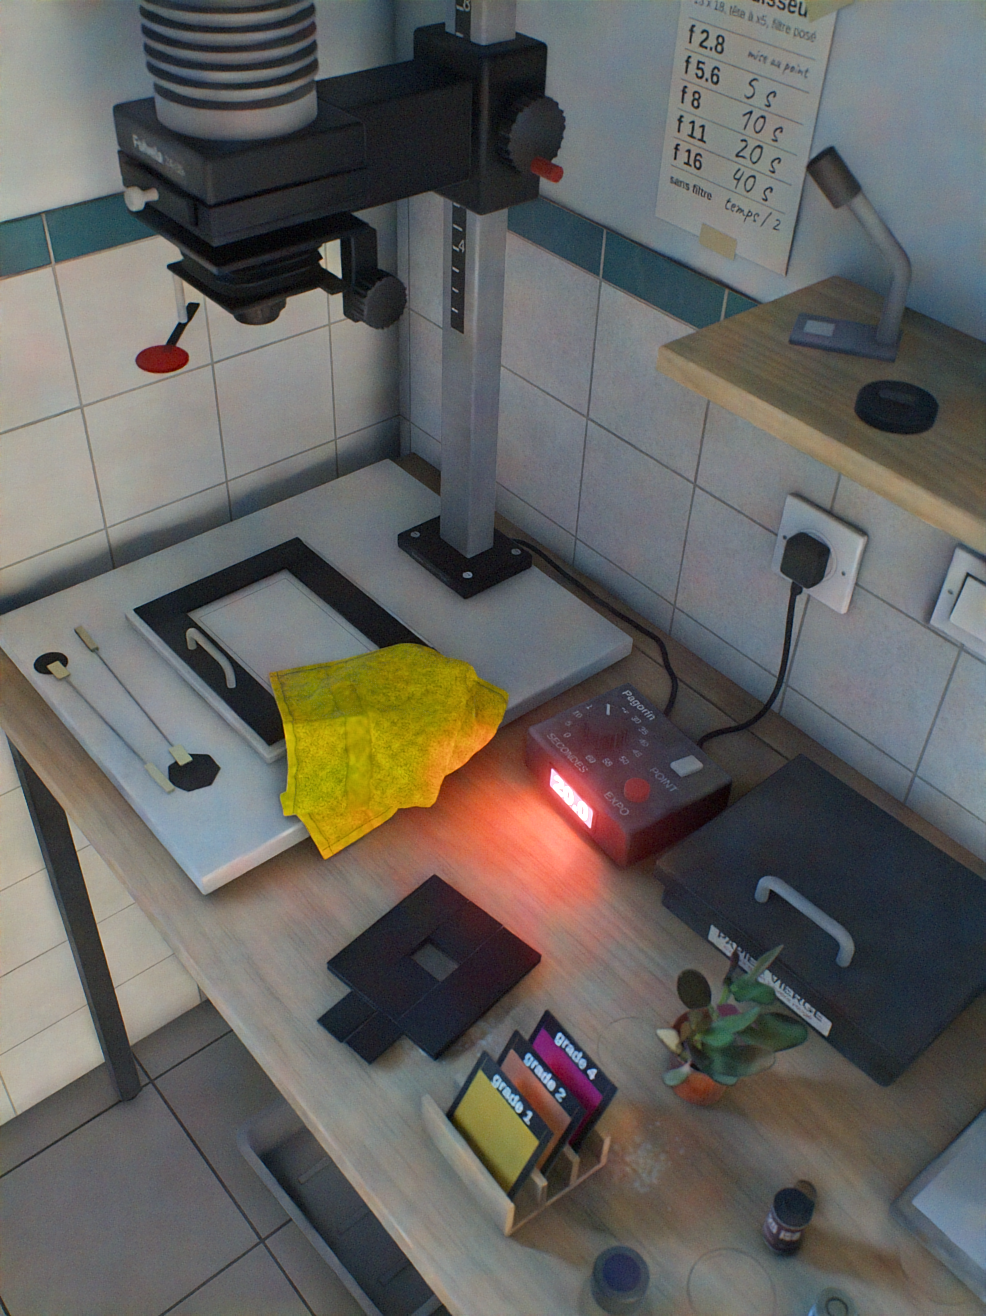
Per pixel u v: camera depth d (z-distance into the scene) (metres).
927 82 0.881
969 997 0.965
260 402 1.433
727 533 1.215
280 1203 1.683
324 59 1.262
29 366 1.227
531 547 1.417
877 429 0.827
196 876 1.060
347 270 1.007
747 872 1.041
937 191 0.908
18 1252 1.689
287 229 0.973
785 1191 0.853
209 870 1.060
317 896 1.077
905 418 0.818
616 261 1.180
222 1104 1.856
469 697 1.179
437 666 1.181
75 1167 1.778
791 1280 0.853
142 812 1.113
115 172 1.184
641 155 1.109
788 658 1.220
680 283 1.129
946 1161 0.906
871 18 0.893
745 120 1.008
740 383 0.866
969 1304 0.846
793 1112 0.944
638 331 1.196
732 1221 0.882
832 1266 0.861
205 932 1.045
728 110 1.017
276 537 1.409
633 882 1.100
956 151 0.885
